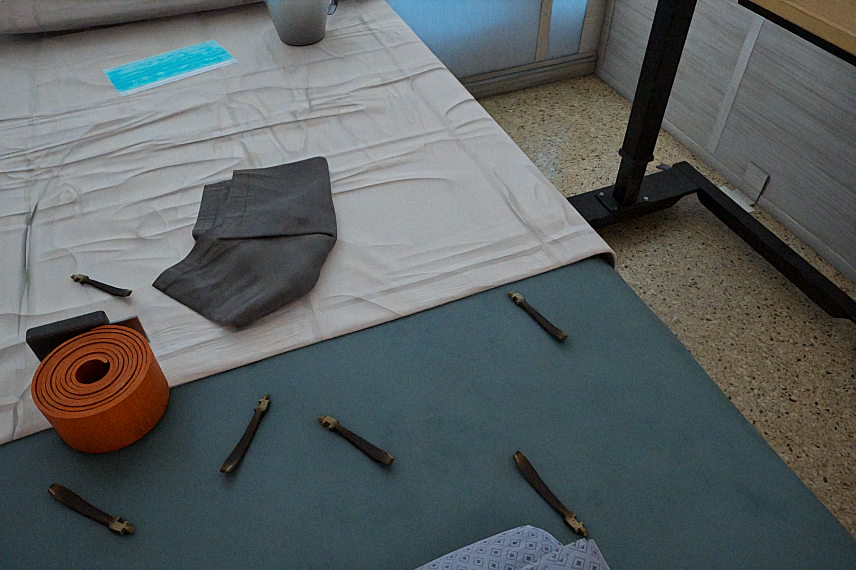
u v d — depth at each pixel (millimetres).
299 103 889
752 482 493
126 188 756
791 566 448
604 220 1630
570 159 1926
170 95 907
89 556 457
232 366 572
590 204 1653
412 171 775
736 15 1661
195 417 538
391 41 1018
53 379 502
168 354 582
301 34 990
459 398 549
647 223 1716
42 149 814
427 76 935
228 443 520
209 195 741
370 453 508
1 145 817
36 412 539
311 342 590
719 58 1752
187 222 711
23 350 586
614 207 1626
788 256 1510
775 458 512
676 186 1703
